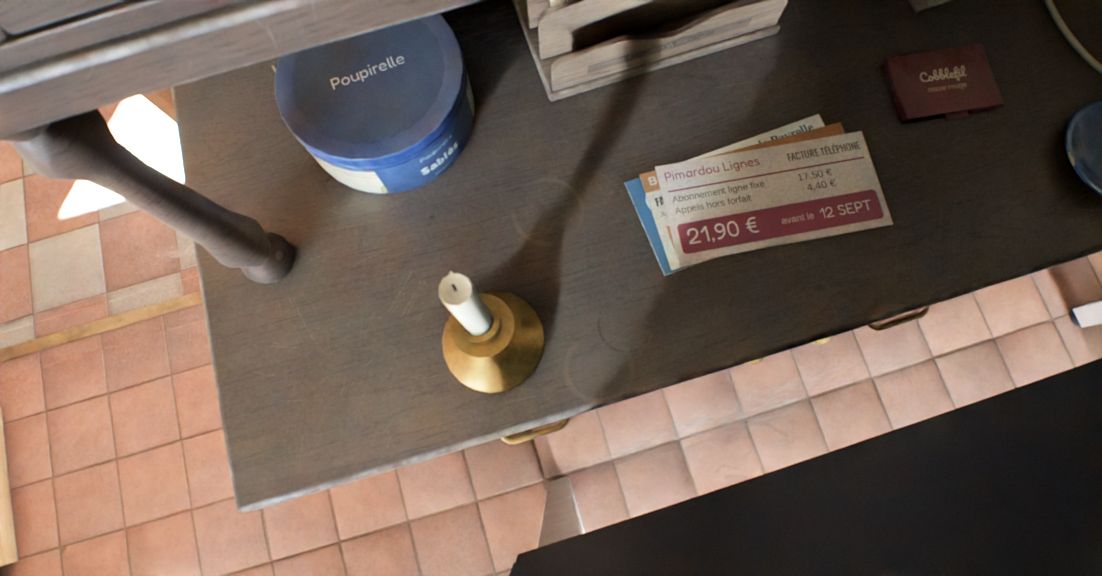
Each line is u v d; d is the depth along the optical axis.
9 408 1.425
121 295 1.487
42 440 1.406
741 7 0.546
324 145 0.502
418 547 1.338
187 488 1.376
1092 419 0.353
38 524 1.360
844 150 0.571
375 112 0.509
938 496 0.308
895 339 1.429
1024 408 0.447
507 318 0.456
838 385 1.406
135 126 1.598
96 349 1.456
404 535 1.344
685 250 0.550
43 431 1.411
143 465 1.389
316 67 0.520
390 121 0.506
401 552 1.336
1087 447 0.304
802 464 0.516
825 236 0.551
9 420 1.418
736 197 0.561
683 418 1.395
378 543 1.341
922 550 0.245
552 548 0.497
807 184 0.563
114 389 1.432
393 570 1.327
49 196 1.555
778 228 0.554
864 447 0.501
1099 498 0.235
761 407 1.397
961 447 0.393
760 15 0.569
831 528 0.314
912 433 0.493
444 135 0.524
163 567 1.335
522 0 0.606
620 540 0.447
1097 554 0.191
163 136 1.592
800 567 0.272
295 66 0.521
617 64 0.571
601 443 1.385
